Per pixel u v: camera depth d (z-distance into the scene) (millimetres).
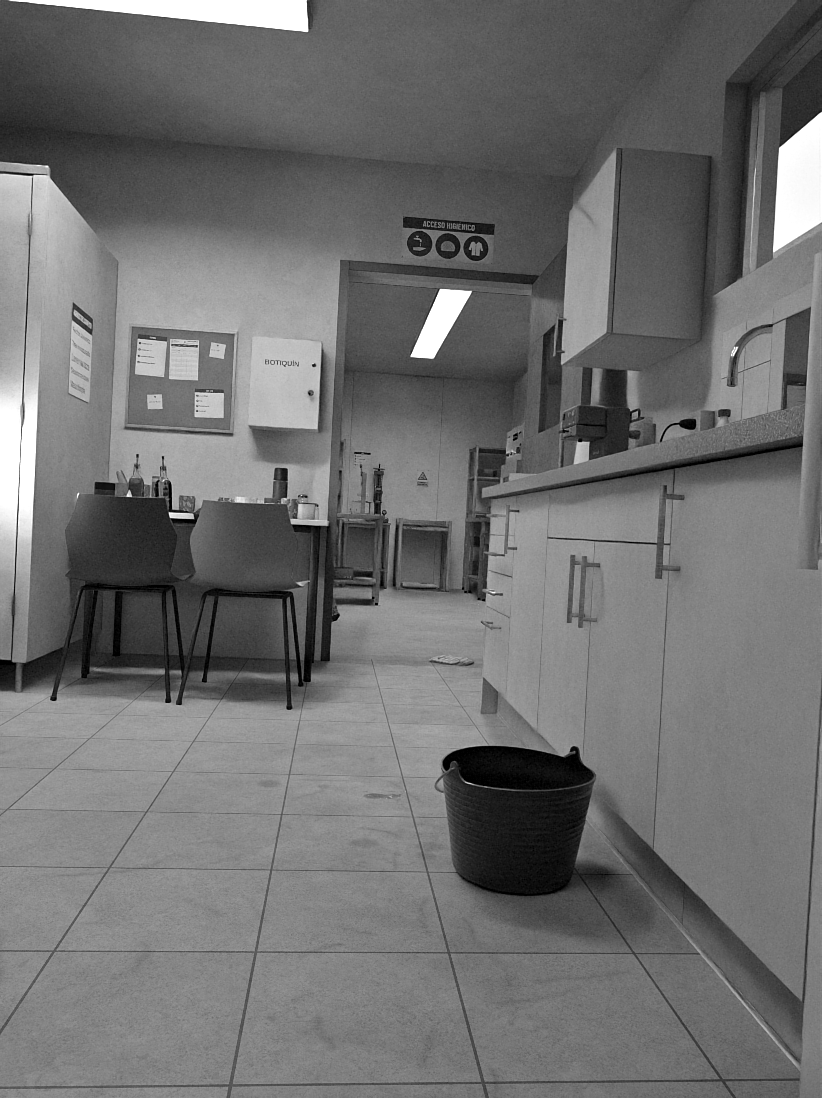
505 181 4426
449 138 4086
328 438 4369
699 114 2866
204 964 1330
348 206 4353
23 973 1278
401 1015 1218
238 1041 1138
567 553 2175
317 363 4205
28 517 3227
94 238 3831
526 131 3975
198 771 2347
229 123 4048
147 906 1518
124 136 4243
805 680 1061
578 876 1752
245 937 1423
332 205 4346
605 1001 1283
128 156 4247
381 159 4357
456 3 3040
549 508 2383
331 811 2074
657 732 1526
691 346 2836
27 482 3224
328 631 4378
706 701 1335
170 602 4312
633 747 1641
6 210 3196
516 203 4434
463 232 4409
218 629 4337
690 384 2829
